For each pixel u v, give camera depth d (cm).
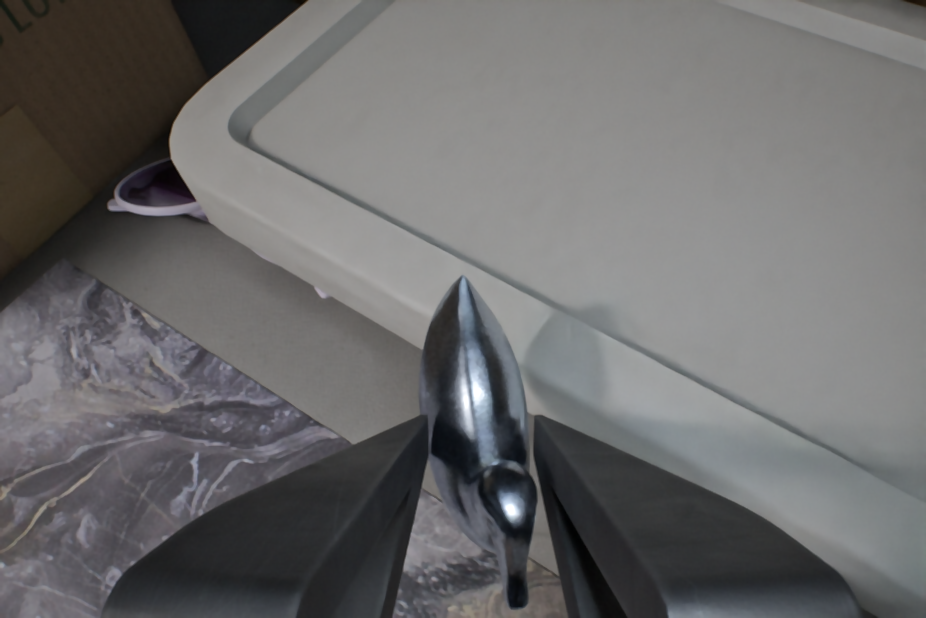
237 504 9.0
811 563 7.3
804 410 17.3
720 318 18.8
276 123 23.7
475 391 13.6
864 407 17.3
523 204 21.3
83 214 37.8
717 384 17.8
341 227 20.3
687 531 8.2
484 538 13.7
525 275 19.9
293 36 25.0
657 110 23.0
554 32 25.4
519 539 11.5
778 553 7.6
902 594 14.8
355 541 8.9
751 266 19.6
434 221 21.1
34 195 34.9
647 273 19.7
